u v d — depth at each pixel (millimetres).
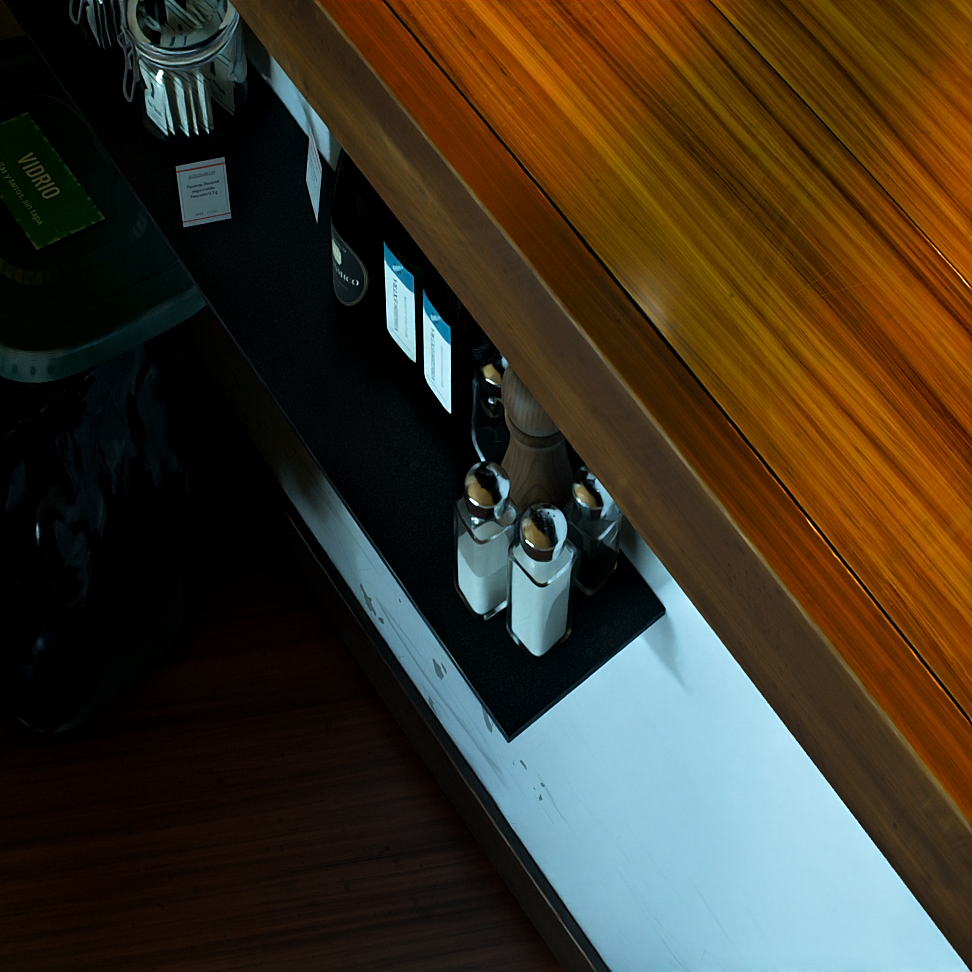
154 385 1775
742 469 997
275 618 2123
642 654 1464
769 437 1007
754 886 1465
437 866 1984
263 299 1523
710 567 1024
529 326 1092
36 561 1703
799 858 1375
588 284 1054
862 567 969
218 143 1602
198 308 1751
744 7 1158
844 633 951
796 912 1419
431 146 1104
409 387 1484
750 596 999
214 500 2196
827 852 1332
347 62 1155
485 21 1149
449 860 1988
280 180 1583
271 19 1231
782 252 1066
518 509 1391
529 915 1948
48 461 1682
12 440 1667
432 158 1109
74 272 1721
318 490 1999
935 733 924
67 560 1712
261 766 2037
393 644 2000
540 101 1118
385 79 1126
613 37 1144
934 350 1035
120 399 1728
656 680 1462
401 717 2039
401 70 1129
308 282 1532
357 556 1979
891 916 1287
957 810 906
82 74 1641
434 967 1931
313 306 1520
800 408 1016
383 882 1975
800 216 1079
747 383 1023
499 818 1922
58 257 1721
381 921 1954
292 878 1976
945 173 1096
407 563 1409
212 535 2173
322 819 2008
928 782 918
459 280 1149
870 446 1005
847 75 1132
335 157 1575
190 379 2201
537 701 1356
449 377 1411
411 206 1164
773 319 1044
